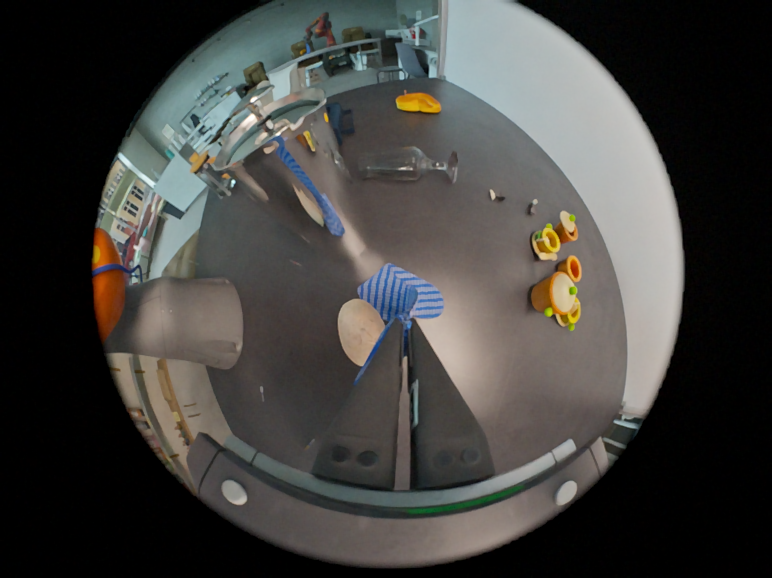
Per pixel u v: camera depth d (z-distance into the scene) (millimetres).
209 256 359
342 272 310
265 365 274
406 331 80
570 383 203
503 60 222
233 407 245
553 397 204
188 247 777
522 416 206
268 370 271
